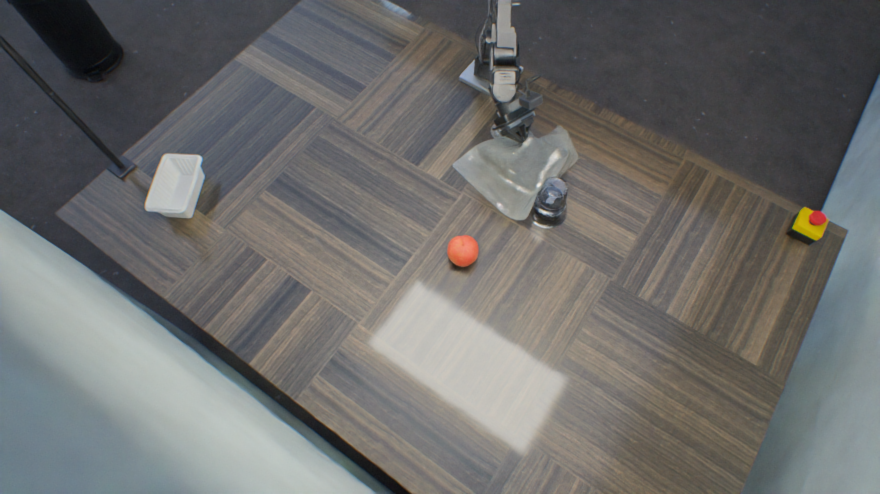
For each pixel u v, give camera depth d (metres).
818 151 2.662
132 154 1.594
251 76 1.724
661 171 1.550
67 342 0.420
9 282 0.483
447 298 1.384
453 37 1.793
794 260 1.423
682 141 2.695
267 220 1.491
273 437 0.837
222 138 1.616
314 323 1.358
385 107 1.663
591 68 2.915
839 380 1.548
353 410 1.263
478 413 1.258
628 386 1.282
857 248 1.925
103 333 0.596
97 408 0.310
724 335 1.335
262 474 0.482
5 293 0.427
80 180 2.625
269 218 1.493
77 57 2.778
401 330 1.348
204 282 1.410
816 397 1.613
